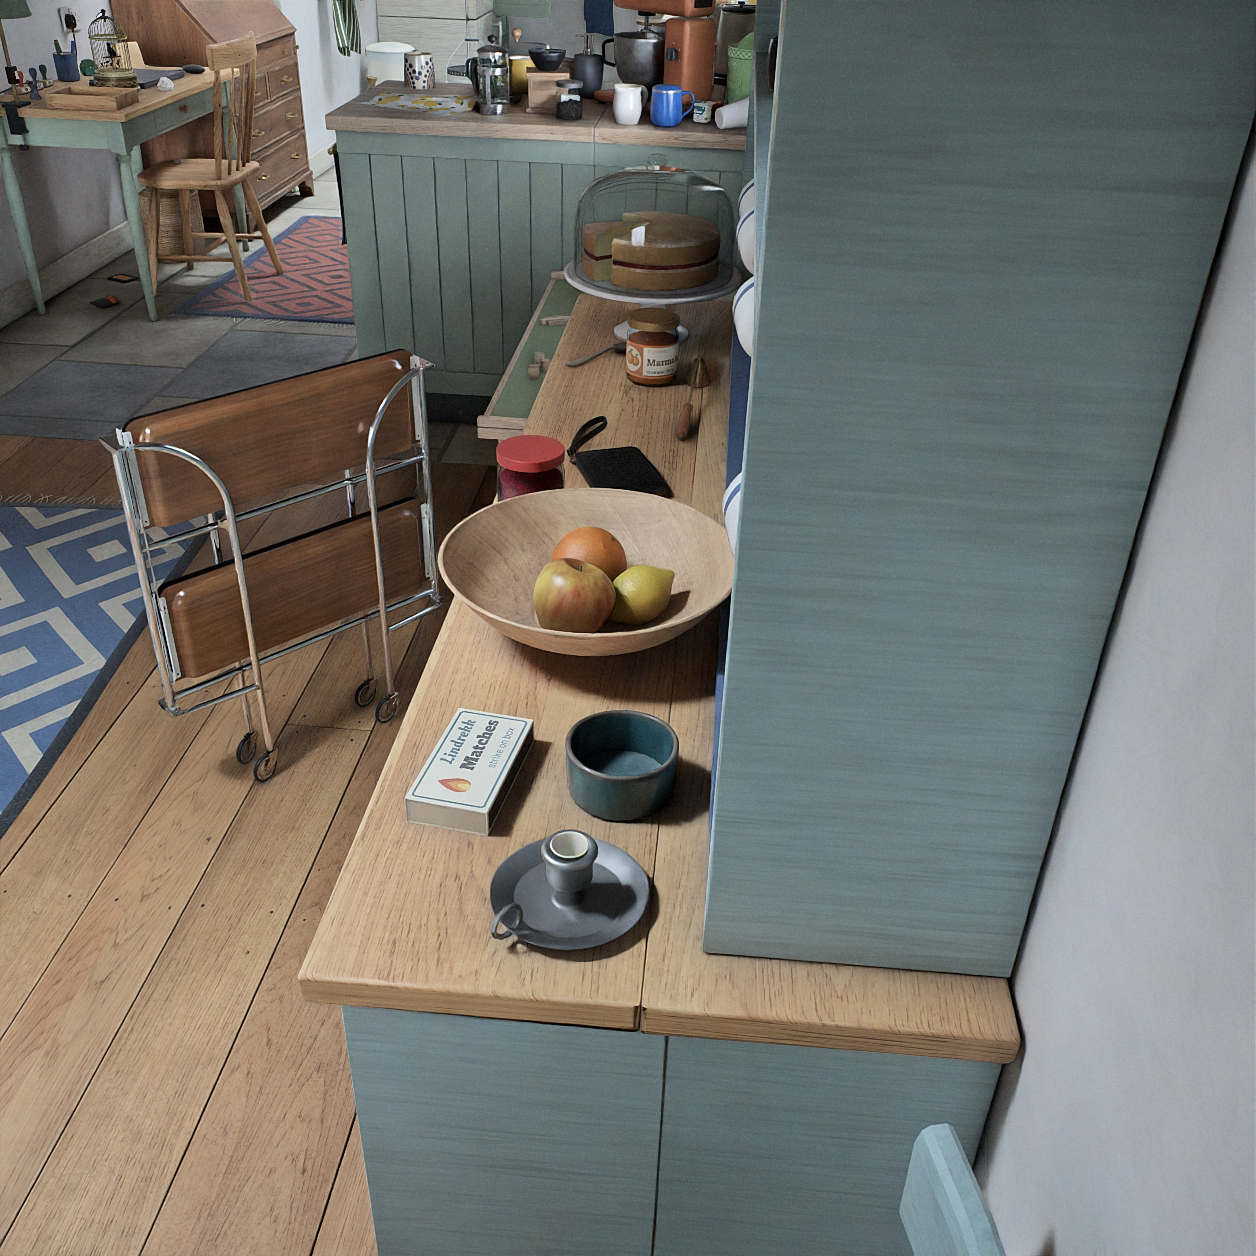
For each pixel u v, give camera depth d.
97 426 3.724
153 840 2.180
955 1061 0.826
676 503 1.249
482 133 3.287
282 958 1.957
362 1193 1.618
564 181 3.359
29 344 4.322
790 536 0.657
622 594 1.144
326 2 6.674
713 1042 0.836
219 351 4.312
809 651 0.695
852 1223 0.934
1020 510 0.637
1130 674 0.646
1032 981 0.785
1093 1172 0.649
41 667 2.617
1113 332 0.584
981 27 0.519
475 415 3.815
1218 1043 0.511
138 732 2.445
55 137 4.237
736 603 0.682
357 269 3.539
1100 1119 0.645
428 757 1.005
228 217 4.661
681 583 1.205
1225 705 0.527
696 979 0.814
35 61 4.565
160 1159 1.651
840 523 0.650
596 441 1.565
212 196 5.445
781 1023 0.791
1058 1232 0.700
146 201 5.222
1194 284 0.569
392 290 3.564
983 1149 0.878
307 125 6.516
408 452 3.633
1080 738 0.722
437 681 1.098
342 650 2.719
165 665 2.111
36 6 4.548
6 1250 1.537
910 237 0.568
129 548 3.072
